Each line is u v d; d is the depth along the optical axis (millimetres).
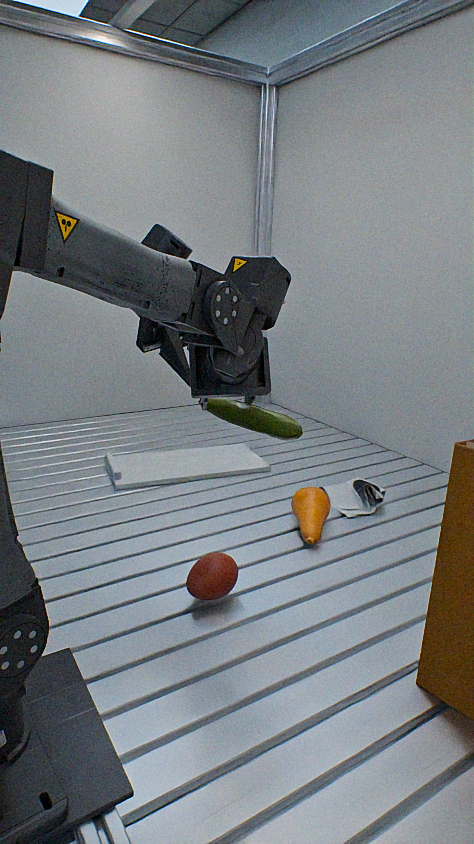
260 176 1577
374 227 1273
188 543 847
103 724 467
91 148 1324
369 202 1277
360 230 1313
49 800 394
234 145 1524
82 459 1188
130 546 832
